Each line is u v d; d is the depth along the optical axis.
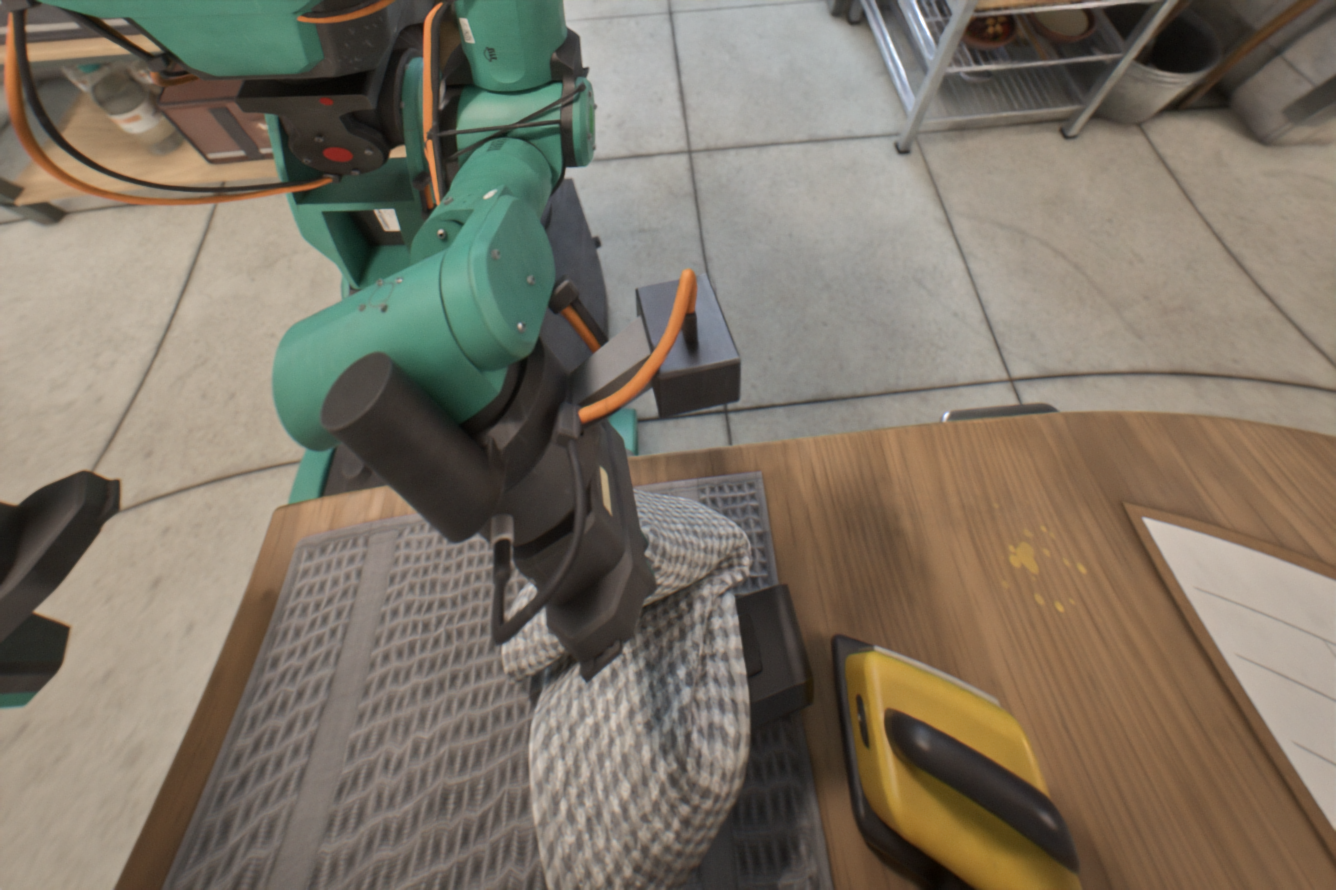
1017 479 0.618
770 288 1.620
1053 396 1.463
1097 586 0.584
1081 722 0.550
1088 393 1.468
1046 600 0.577
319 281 1.650
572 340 1.391
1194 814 0.543
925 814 0.451
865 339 1.543
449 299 0.340
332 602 0.578
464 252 0.355
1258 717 0.564
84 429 1.484
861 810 0.510
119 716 1.267
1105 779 0.542
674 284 0.431
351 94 0.691
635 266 1.659
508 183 0.499
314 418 0.342
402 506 0.612
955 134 1.884
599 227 1.724
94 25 0.571
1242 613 0.587
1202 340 1.542
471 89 0.603
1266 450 0.647
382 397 0.302
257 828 0.535
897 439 0.637
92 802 1.236
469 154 0.584
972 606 0.571
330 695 0.553
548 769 0.491
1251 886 0.537
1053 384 1.478
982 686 0.551
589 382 0.401
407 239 0.844
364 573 0.585
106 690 1.283
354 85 0.698
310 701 0.554
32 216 1.727
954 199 1.759
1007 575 0.582
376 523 0.603
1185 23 1.846
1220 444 0.645
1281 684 0.573
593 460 0.398
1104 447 0.636
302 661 0.564
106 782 1.240
